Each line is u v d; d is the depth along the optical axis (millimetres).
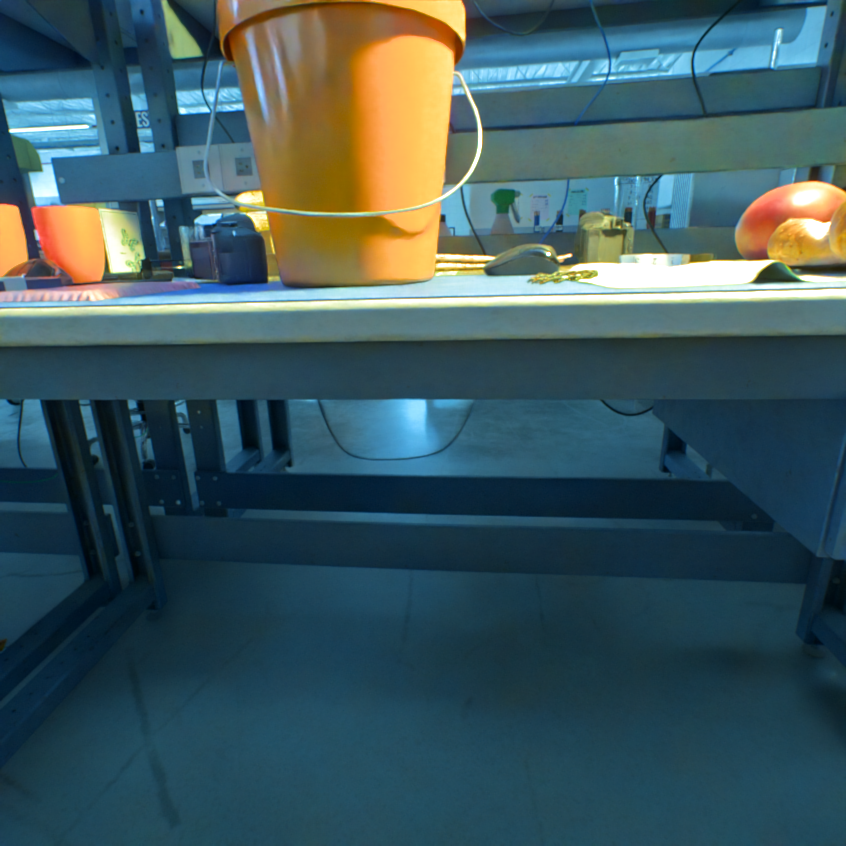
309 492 1620
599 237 907
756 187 1421
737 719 1062
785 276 433
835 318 364
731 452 619
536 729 1053
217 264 691
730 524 1590
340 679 1196
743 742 1013
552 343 428
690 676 1170
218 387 474
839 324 364
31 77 7183
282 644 1311
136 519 1315
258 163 551
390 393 457
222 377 471
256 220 946
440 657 1252
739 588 1464
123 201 1142
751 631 1300
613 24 1313
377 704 1125
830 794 915
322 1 441
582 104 1062
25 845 877
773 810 892
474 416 3092
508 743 1025
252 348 459
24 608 1482
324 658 1261
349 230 524
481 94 1077
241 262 691
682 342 416
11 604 1502
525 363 436
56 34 1367
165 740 1057
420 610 1422
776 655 1223
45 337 438
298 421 3110
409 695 1146
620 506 1516
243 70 511
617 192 3512
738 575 1219
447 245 1163
